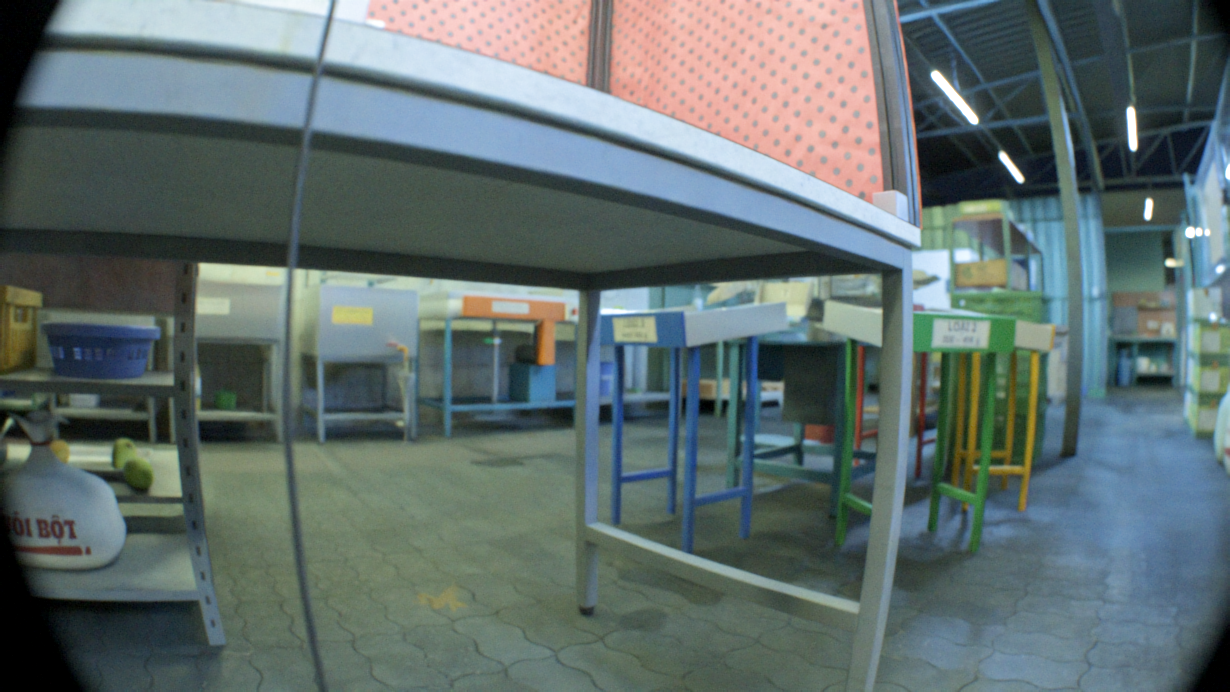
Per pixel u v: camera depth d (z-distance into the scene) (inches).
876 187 32.19
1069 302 106.53
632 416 192.08
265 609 39.17
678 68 43.98
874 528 29.26
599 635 43.90
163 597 28.84
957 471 87.09
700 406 226.39
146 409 103.01
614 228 28.69
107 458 46.85
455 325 162.61
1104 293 230.57
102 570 27.86
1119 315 296.72
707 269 38.87
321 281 132.58
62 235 20.97
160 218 21.80
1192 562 38.31
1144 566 41.92
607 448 132.53
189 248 27.31
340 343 117.43
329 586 46.85
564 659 39.52
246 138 10.02
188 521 31.13
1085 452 104.98
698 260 39.20
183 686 24.49
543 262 41.76
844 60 33.48
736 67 39.87
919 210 30.04
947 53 258.03
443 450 119.18
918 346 54.34
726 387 203.89
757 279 36.81
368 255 35.65
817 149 35.16
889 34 29.00
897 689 32.73
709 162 17.61
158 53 7.58
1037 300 95.97
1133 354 288.19
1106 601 37.51
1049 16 152.00
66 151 10.97
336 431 130.09
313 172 17.53
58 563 24.26
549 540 67.85
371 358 122.83
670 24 44.62
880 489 29.22
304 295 127.55
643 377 210.28
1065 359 241.42
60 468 27.73
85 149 11.31
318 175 17.94
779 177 20.13
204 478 73.93
